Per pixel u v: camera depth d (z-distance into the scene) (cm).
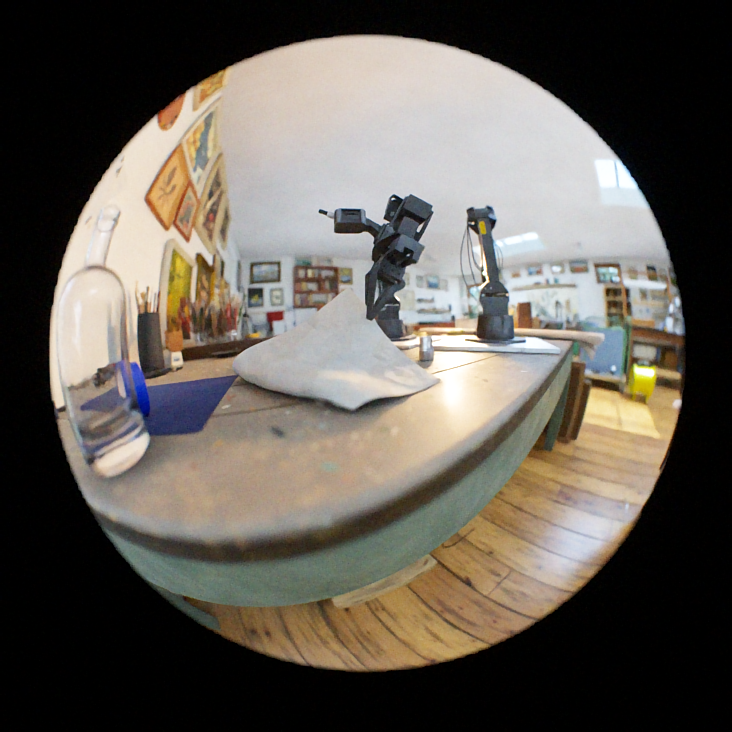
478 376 23.5
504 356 34.9
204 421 13.1
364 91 48.8
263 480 7.7
